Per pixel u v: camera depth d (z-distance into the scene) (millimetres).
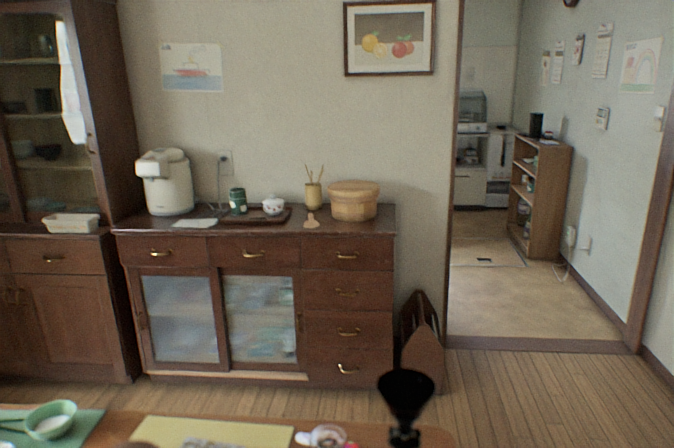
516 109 4858
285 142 2259
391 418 2037
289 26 2089
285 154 2278
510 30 4762
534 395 2156
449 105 2132
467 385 2234
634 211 2525
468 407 2091
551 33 3834
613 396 2138
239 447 960
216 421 1057
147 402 2172
